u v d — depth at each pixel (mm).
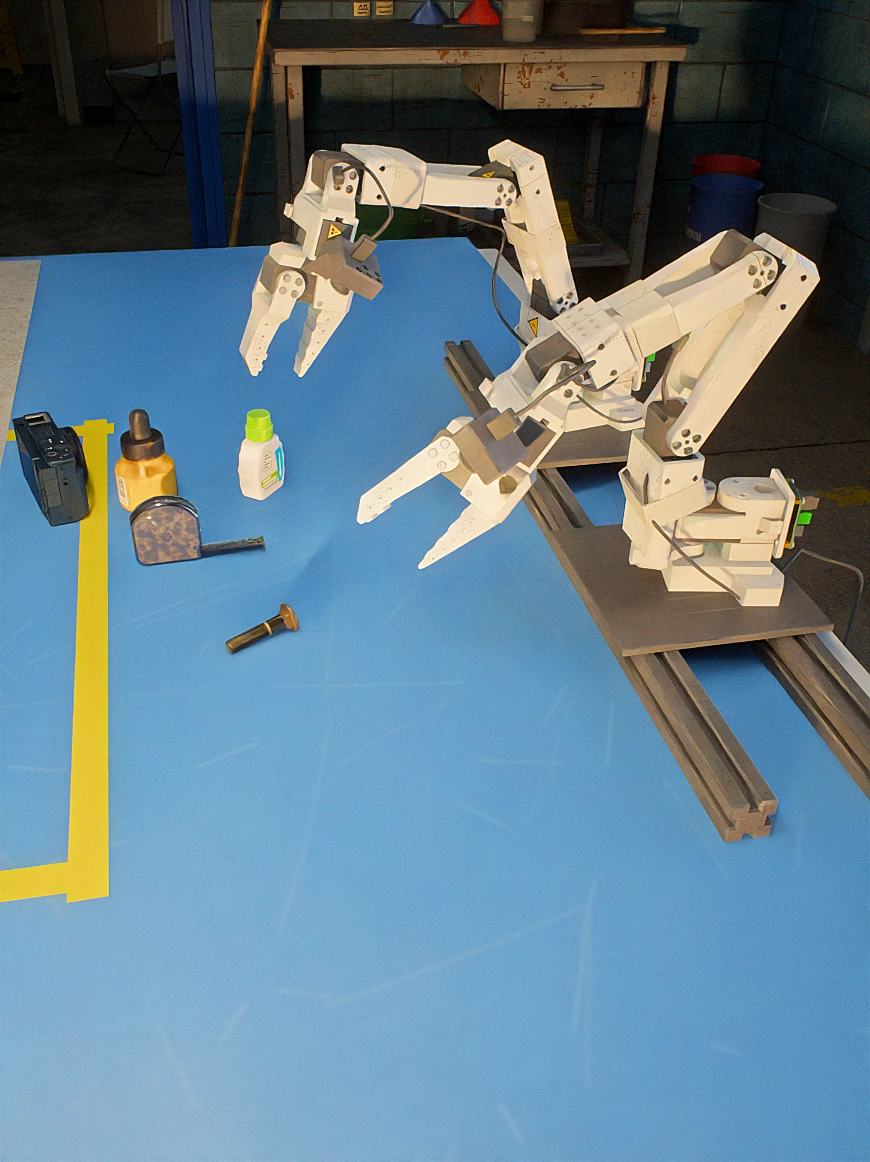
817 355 3639
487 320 1359
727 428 3169
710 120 4107
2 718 734
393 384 1194
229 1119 509
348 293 813
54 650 795
